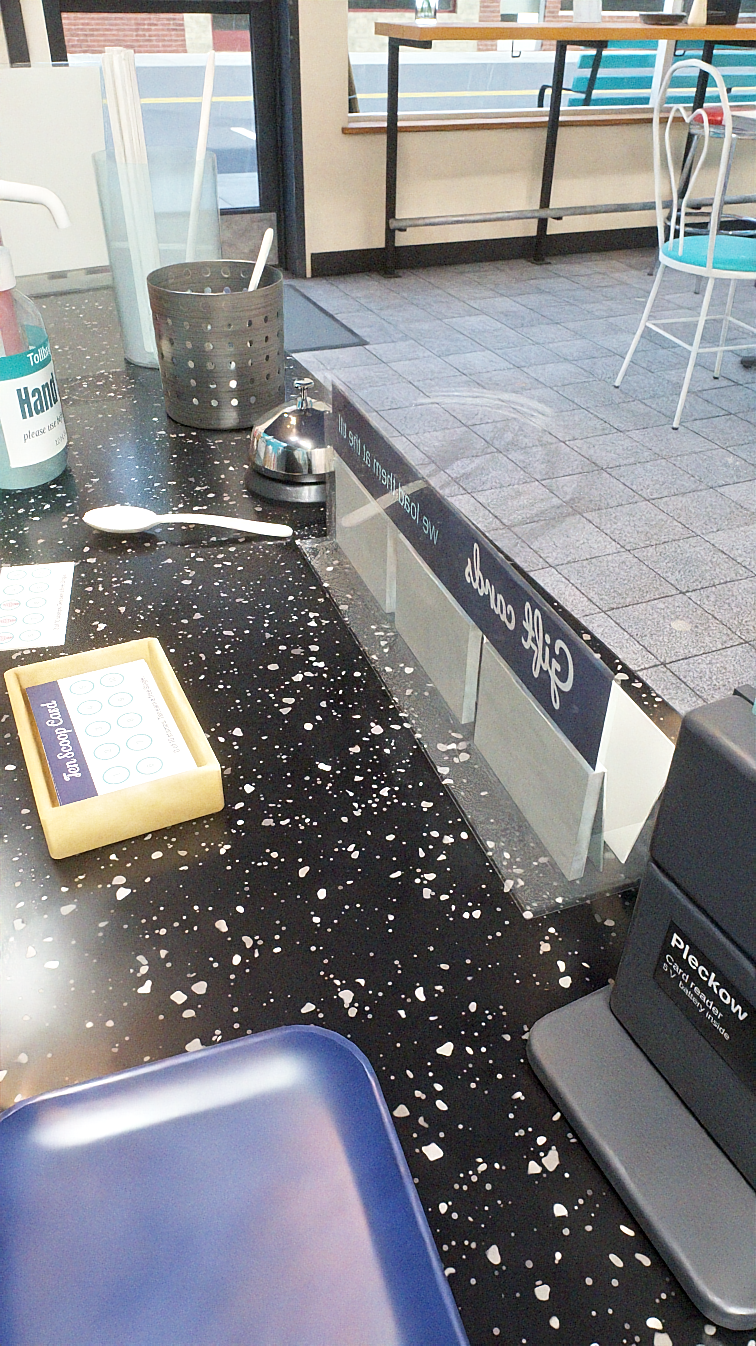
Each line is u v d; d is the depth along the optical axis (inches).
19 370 22.95
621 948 13.32
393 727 17.18
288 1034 11.57
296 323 141.52
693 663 72.39
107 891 13.99
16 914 13.62
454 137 161.08
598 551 86.49
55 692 16.75
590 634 19.75
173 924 13.52
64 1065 11.74
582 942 13.39
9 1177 10.42
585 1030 11.73
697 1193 10.17
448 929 13.53
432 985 12.77
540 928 13.58
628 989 11.30
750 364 128.10
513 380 123.41
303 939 13.35
